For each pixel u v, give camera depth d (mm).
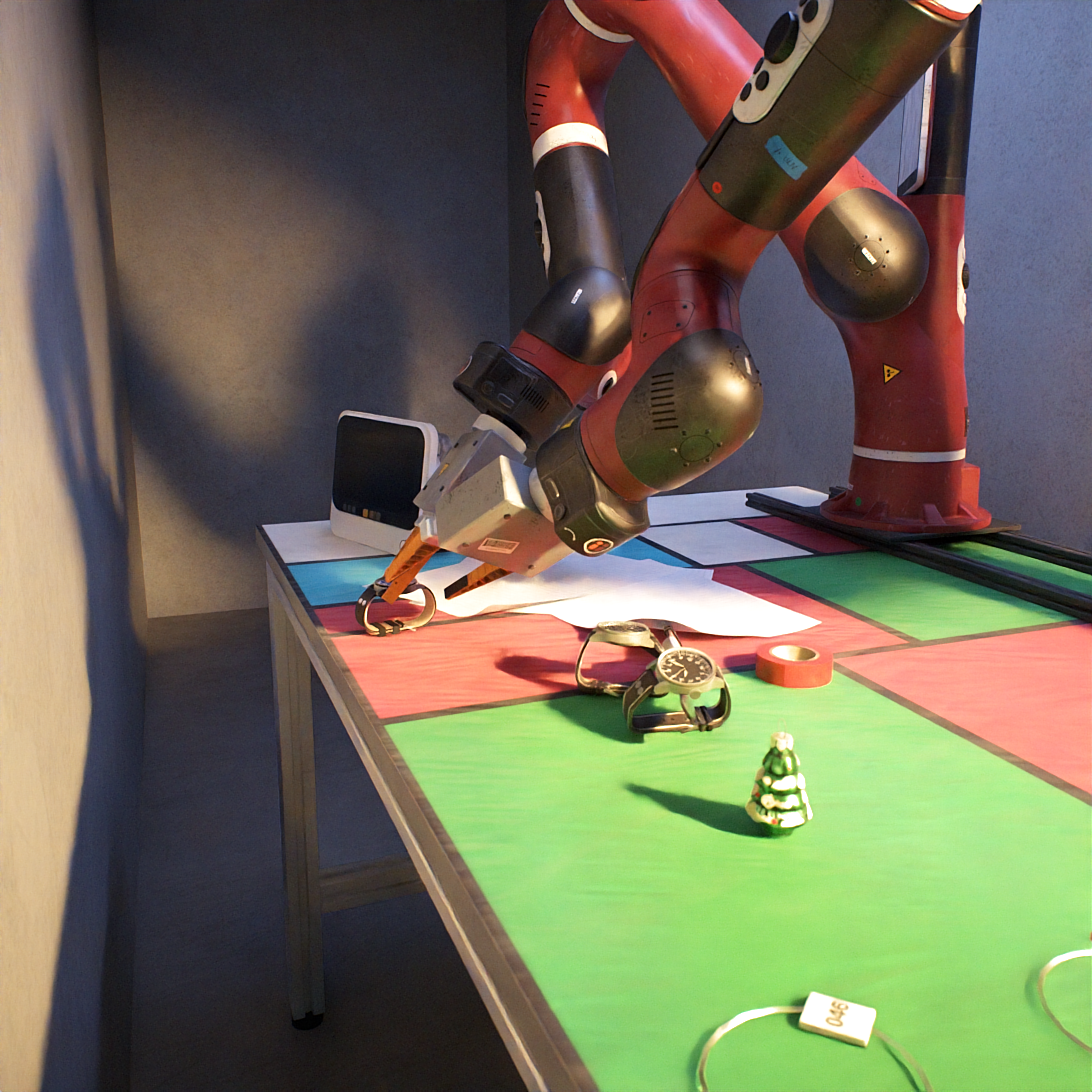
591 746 744
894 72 681
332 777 2380
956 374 1320
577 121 1215
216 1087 1462
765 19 2080
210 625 3457
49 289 1207
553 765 714
